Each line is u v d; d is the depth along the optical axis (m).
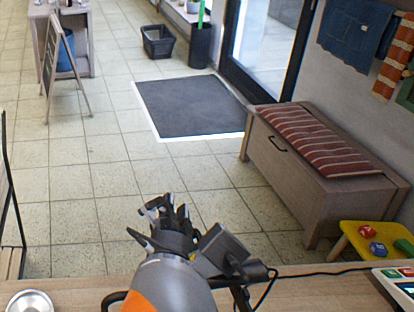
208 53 3.331
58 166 2.430
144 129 2.678
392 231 1.478
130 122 2.775
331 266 0.828
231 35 3.017
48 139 2.704
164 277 0.398
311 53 2.044
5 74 3.760
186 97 2.982
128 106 2.972
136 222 1.965
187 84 3.161
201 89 3.064
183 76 3.302
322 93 1.989
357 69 1.564
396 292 0.715
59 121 2.895
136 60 3.701
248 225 1.871
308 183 1.663
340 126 1.881
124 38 4.246
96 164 2.405
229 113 2.723
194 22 3.342
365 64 1.531
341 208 1.584
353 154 1.621
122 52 3.910
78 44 3.667
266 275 0.534
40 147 2.631
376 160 1.638
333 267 0.826
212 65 3.379
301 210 1.734
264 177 2.142
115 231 1.930
